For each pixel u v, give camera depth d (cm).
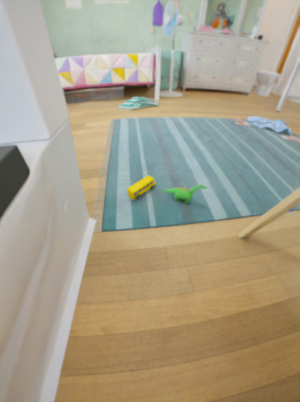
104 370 32.6
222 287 46.8
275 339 36.2
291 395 28.2
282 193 76.5
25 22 18.6
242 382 30.7
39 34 22.0
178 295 45.5
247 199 73.1
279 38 267.9
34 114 24.2
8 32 16.5
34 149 25.5
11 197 16.7
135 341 37.2
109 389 30.1
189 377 31.8
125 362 33.9
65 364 32.8
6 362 16.2
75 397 28.7
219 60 211.5
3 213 15.4
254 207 69.6
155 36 215.6
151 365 33.6
